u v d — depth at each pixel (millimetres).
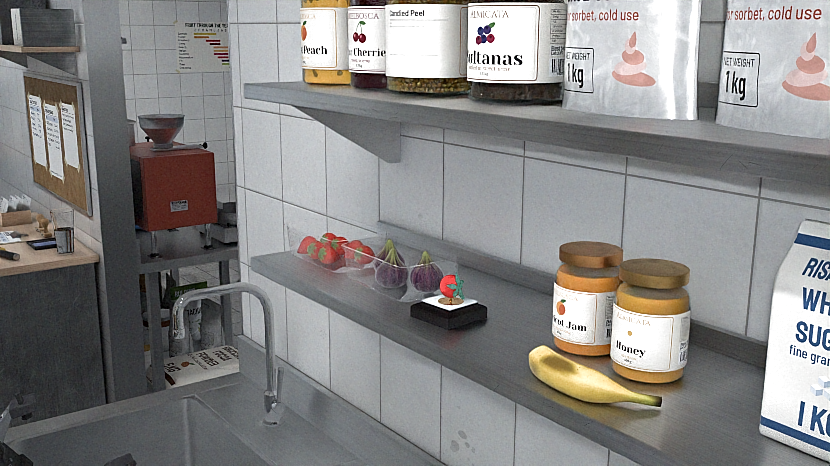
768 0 769
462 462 1563
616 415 899
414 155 1554
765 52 777
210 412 2051
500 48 1058
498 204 1388
